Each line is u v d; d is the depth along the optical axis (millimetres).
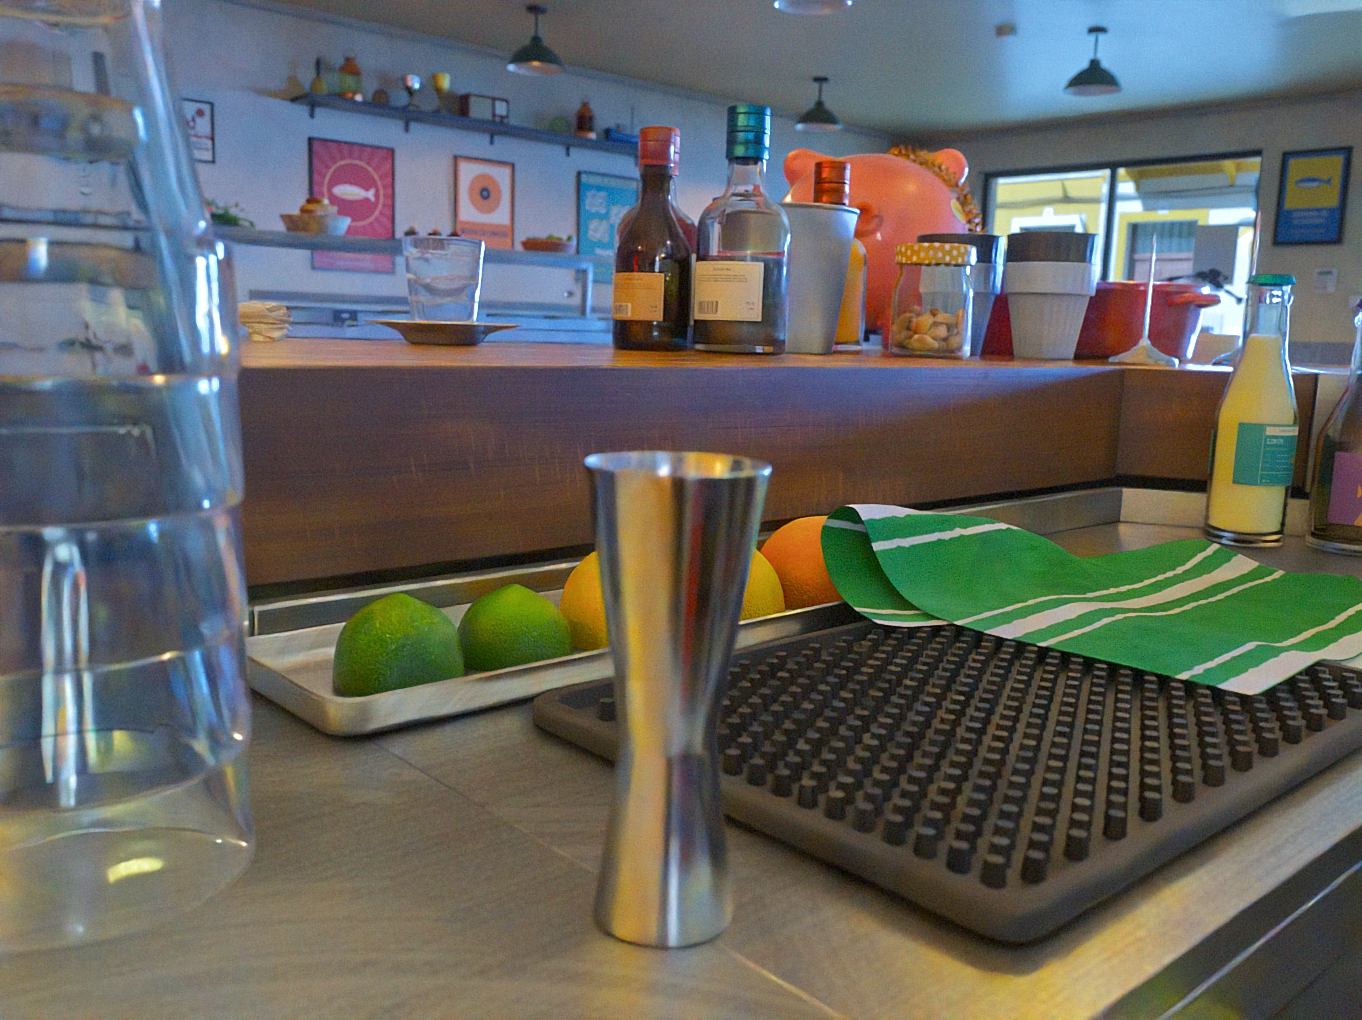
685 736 266
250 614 458
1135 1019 262
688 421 622
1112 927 285
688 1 5813
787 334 964
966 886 282
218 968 255
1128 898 300
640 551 253
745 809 333
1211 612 603
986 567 609
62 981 248
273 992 246
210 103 5917
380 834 323
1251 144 7777
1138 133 8337
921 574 575
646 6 5931
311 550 489
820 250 951
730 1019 242
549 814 340
